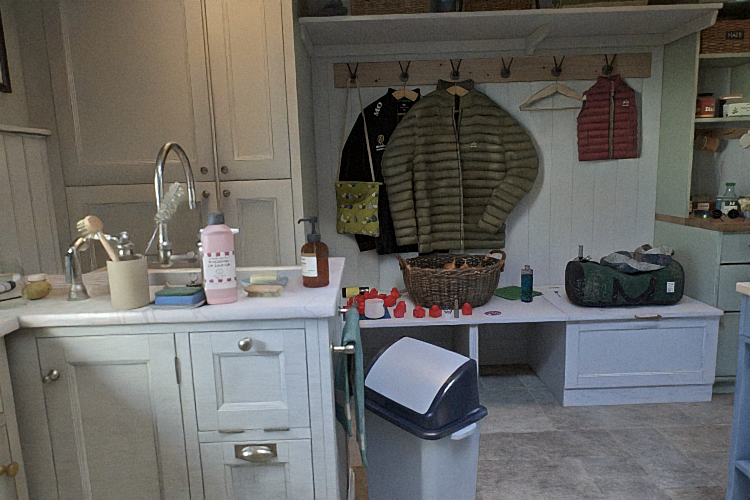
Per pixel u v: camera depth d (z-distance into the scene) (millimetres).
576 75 2890
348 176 2945
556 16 2461
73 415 1228
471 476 1568
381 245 2944
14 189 2065
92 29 2216
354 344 1289
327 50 2862
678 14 2500
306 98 2624
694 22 2590
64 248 2354
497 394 2753
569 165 2993
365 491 1968
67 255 1271
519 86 2920
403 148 2815
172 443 1239
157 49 2231
